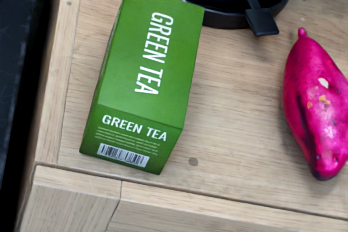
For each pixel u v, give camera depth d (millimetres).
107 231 744
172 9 729
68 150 709
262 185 742
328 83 742
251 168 749
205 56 804
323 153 724
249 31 837
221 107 776
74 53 766
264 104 792
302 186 753
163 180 718
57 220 733
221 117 770
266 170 752
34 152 717
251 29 839
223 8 824
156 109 667
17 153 1083
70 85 745
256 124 776
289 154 768
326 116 728
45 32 971
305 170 763
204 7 809
